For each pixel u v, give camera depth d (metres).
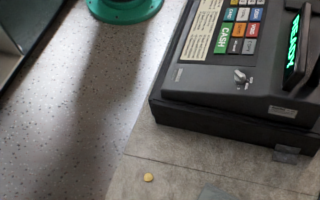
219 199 0.770
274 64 0.738
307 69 0.737
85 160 1.770
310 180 0.811
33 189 1.671
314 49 0.770
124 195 0.763
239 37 0.814
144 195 0.766
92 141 1.830
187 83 0.760
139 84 2.051
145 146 0.830
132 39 2.242
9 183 1.679
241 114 0.778
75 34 2.232
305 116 0.729
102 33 2.253
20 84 1.995
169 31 2.302
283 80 0.708
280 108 0.722
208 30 0.848
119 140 1.844
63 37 2.211
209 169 0.809
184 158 0.820
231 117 0.772
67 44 2.182
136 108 1.959
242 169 0.815
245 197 0.779
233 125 0.785
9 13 1.779
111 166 1.761
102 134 1.856
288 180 0.808
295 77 0.658
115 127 1.884
